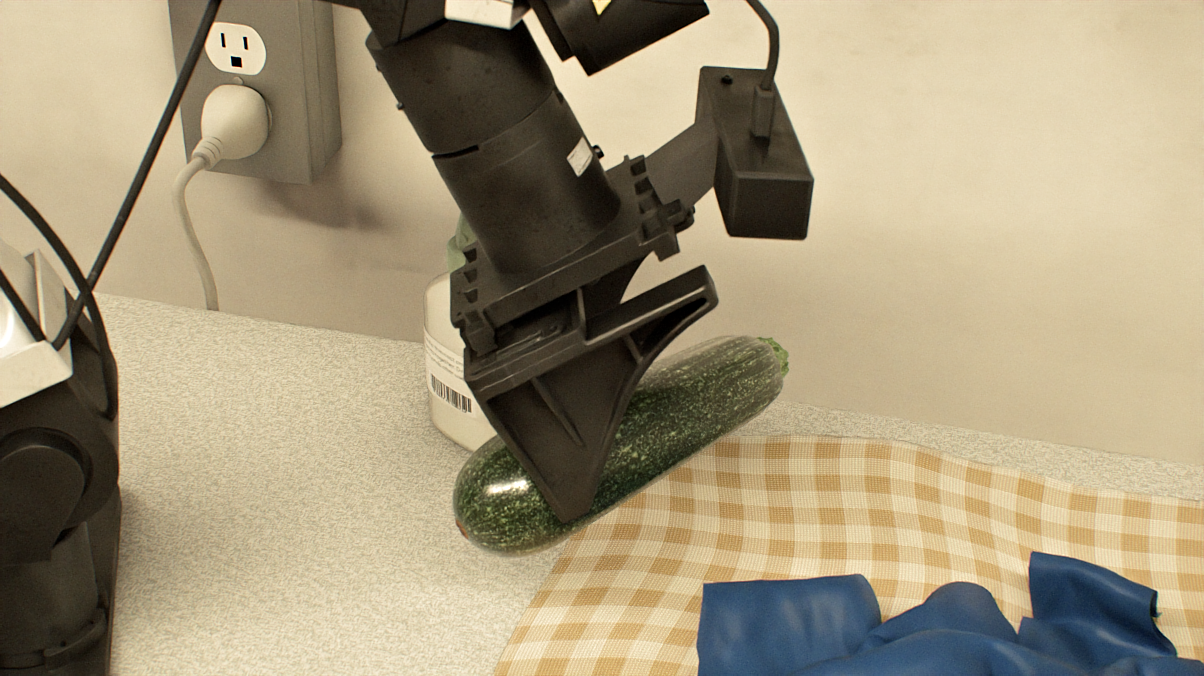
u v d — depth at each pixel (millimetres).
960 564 1004
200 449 1078
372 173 1247
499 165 835
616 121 1186
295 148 1193
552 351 838
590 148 861
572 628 968
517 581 996
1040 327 1185
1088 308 1171
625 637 963
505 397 865
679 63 1157
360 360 1141
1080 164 1127
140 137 1277
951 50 1112
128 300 1188
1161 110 1099
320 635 966
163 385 1122
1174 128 1103
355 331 1312
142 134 1276
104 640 948
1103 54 1091
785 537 1021
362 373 1131
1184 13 1069
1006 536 1020
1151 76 1091
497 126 829
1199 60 1080
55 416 863
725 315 1236
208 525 1029
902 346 1215
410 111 837
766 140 840
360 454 1074
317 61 1186
